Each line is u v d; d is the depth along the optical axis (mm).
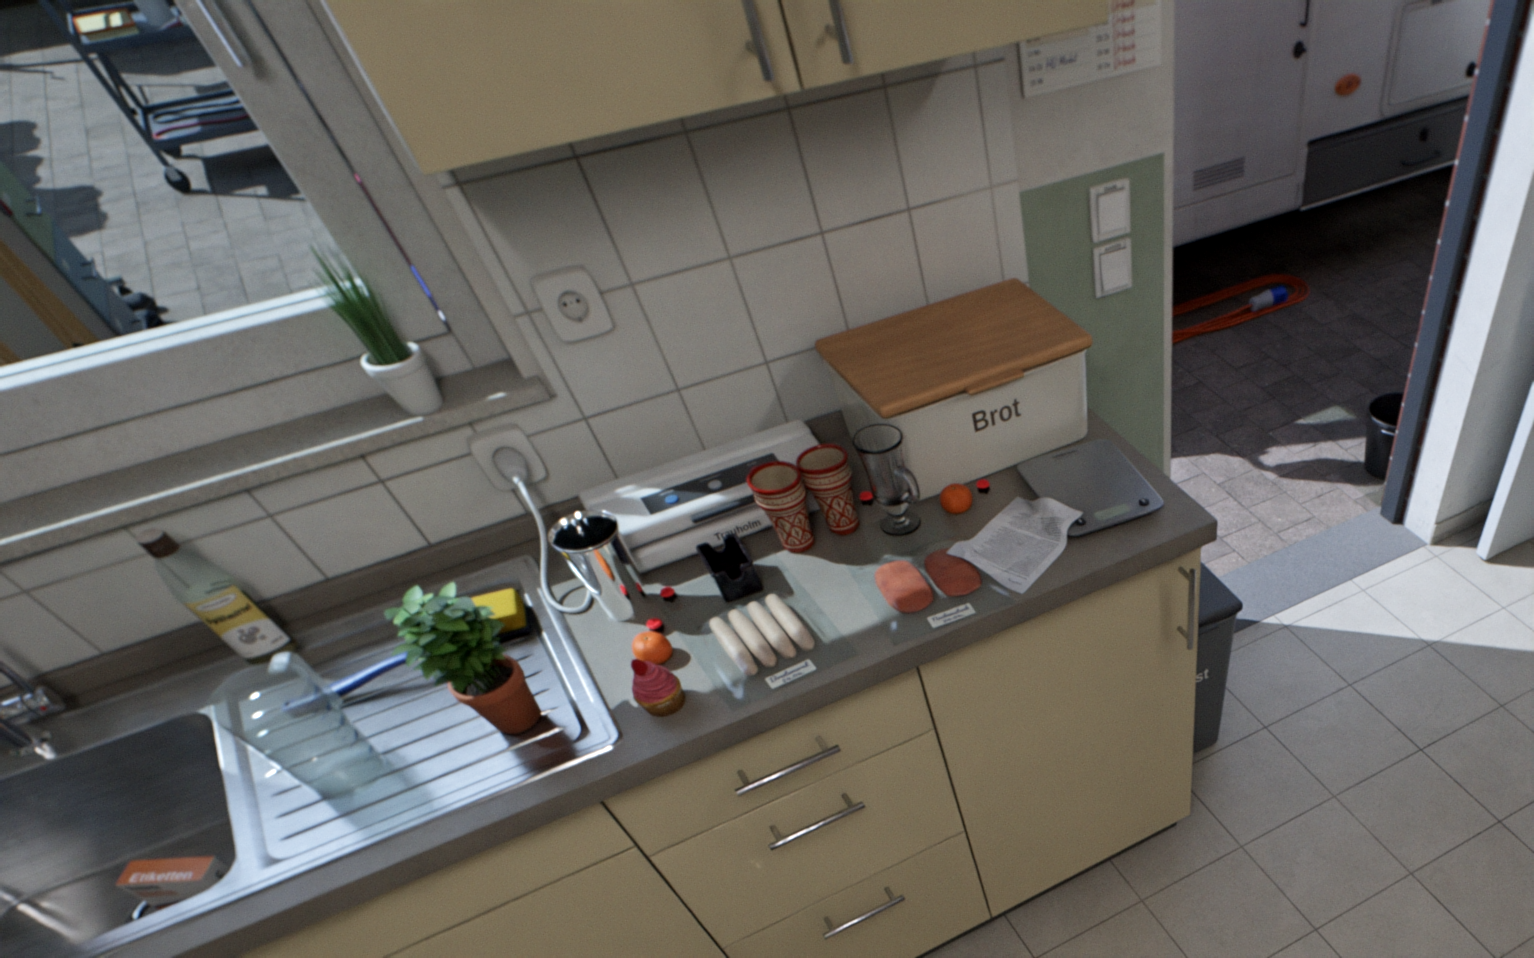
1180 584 1634
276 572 1362
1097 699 1736
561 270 1286
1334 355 3523
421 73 895
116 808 1337
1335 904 2215
